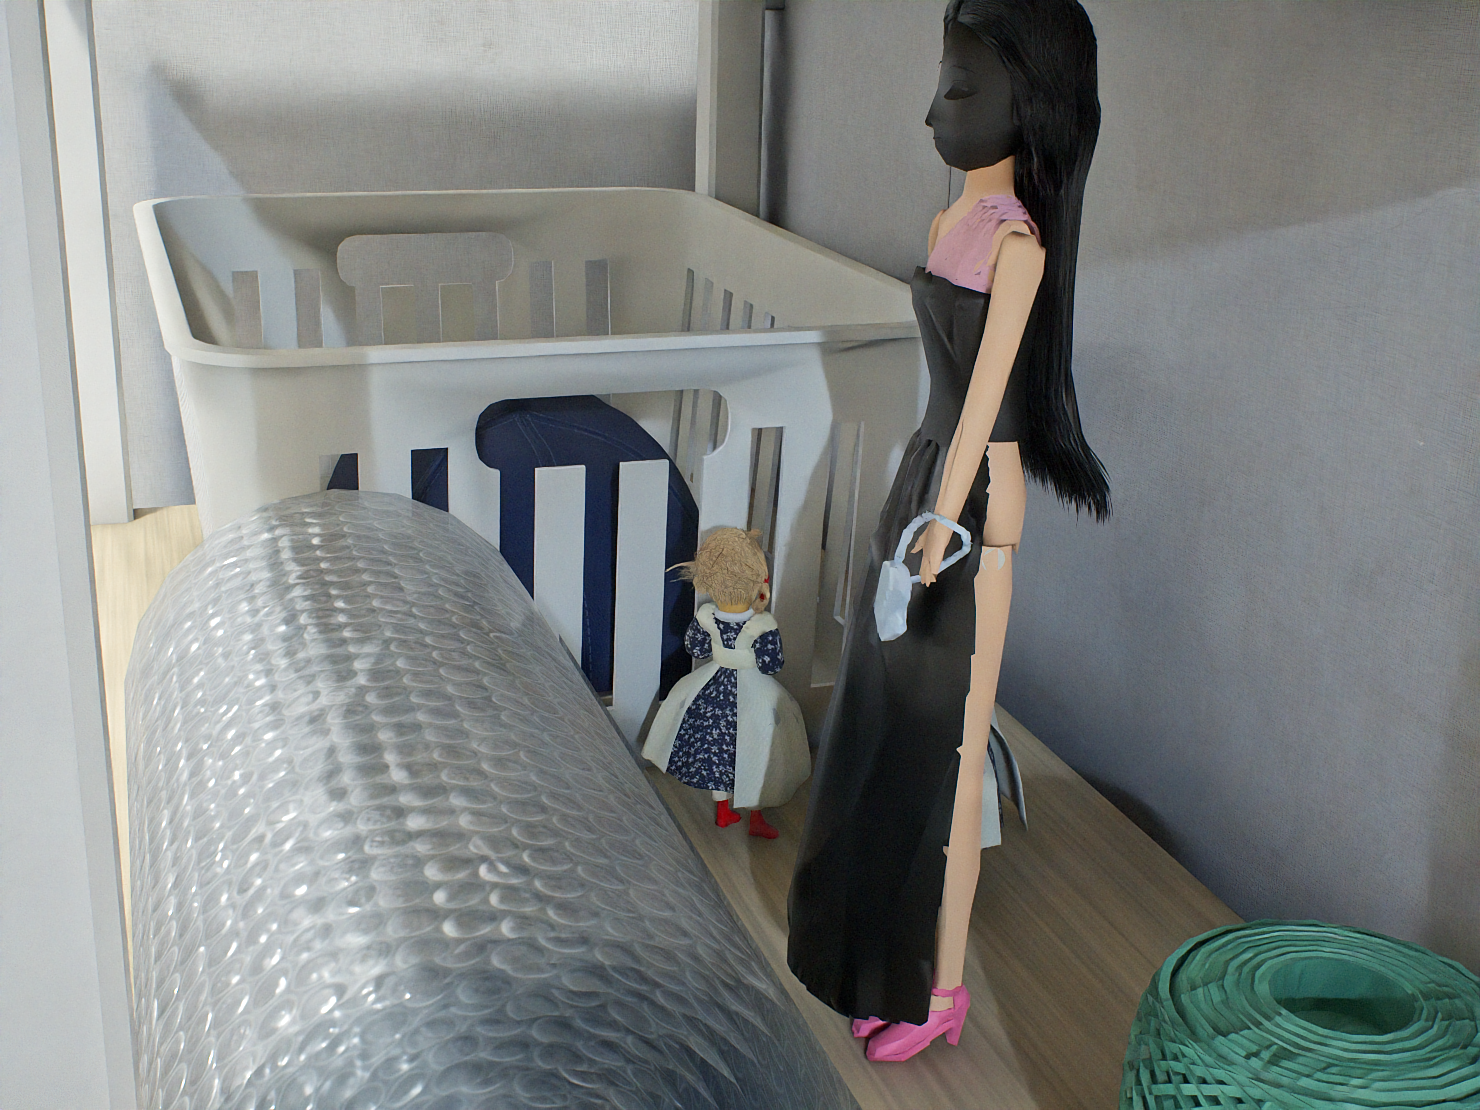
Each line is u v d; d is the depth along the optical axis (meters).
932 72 0.831
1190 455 0.651
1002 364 0.445
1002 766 0.634
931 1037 0.529
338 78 1.027
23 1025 0.227
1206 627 0.649
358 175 1.046
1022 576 0.783
